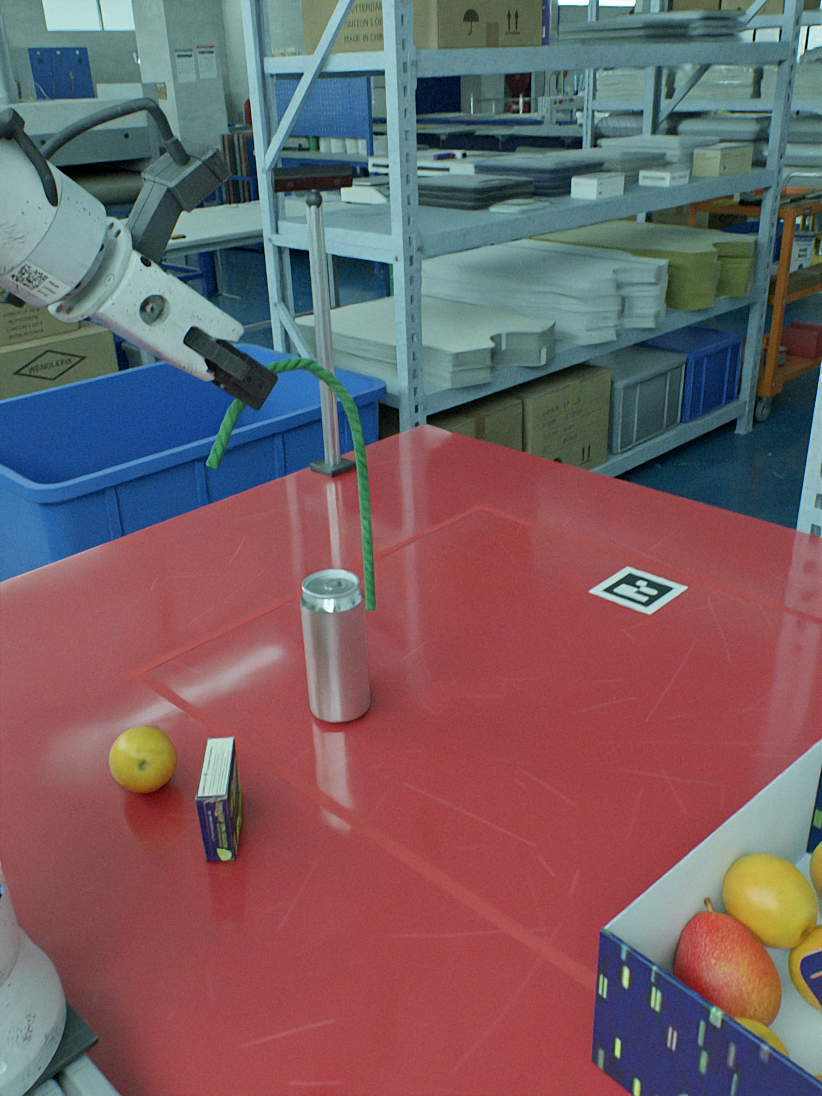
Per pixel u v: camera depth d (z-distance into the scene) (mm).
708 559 1378
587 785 958
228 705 1099
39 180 569
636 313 3339
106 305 621
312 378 2830
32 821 938
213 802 851
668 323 3504
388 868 868
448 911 821
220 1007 745
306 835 909
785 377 4239
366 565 898
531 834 900
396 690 1115
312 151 7880
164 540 1494
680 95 3917
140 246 649
